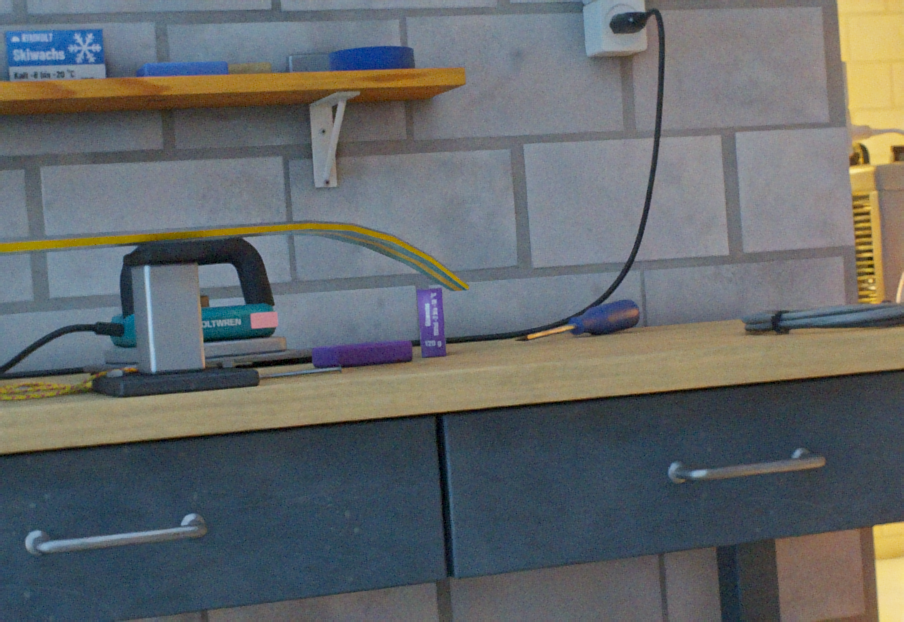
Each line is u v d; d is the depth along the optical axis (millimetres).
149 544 1324
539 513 1420
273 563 1353
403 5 2008
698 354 1428
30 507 1298
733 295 2131
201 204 1934
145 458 1324
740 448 1476
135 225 1912
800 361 1456
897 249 2335
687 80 2116
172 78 1795
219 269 1939
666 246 2104
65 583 1305
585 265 2073
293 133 1967
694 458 1463
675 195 2109
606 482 1438
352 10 1991
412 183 2009
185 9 1932
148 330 1340
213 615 1932
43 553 1268
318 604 1968
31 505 1298
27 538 1295
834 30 2180
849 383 1508
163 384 1299
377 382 1345
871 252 2428
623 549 1442
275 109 1961
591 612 2068
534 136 2056
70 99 1771
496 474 1409
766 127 2149
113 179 1905
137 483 1322
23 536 1296
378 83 1861
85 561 1309
